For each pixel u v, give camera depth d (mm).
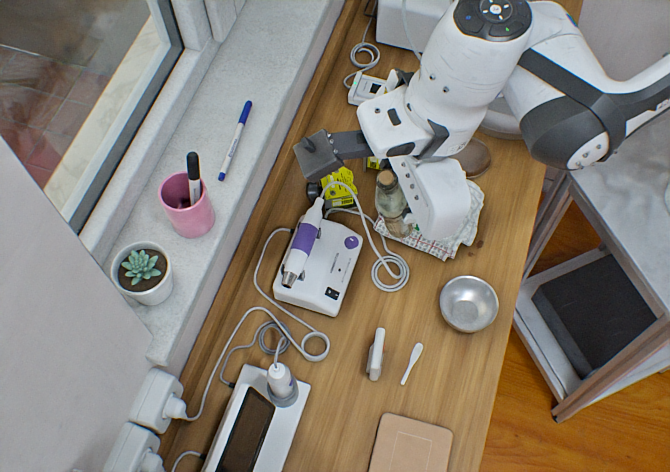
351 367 1163
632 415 1962
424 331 1192
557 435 1937
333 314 1183
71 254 678
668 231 1312
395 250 1265
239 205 1066
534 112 665
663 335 1284
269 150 1245
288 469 1086
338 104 1423
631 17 1613
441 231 795
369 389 1145
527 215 1299
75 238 677
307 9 1236
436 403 1134
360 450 1100
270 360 1169
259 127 1114
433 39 658
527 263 1743
